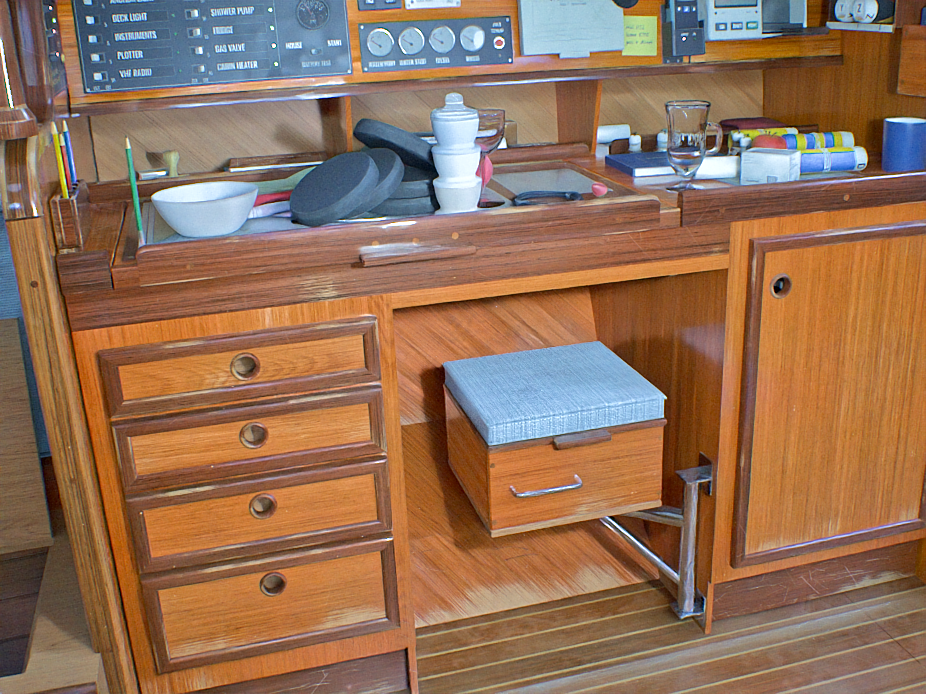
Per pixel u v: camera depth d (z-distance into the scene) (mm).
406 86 1827
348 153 1552
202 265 1379
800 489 1818
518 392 1785
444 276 1504
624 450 1767
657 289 1912
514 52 1877
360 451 1540
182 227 1465
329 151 2126
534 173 1884
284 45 1760
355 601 1635
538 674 1814
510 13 1859
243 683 1688
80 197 1397
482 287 1527
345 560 1604
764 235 1635
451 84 1848
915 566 2042
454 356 2178
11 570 1868
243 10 1729
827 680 1761
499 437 1684
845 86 2065
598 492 1781
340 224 1423
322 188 1508
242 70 1750
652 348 1970
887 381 1792
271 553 1573
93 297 1371
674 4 1898
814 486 1826
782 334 1694
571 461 1743
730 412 1733
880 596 1991
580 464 1751
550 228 1504
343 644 1671
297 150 2107
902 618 1920
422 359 2160
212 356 1433
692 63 1967
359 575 1620
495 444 1688
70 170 1454
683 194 1549
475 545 2049
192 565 1527
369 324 1475
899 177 1647
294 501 1545
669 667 1816
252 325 1447
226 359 1440
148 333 1409
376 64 1810
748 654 1840
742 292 1659
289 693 1720
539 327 2228
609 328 2175
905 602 1968
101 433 1438
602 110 2270
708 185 1720
